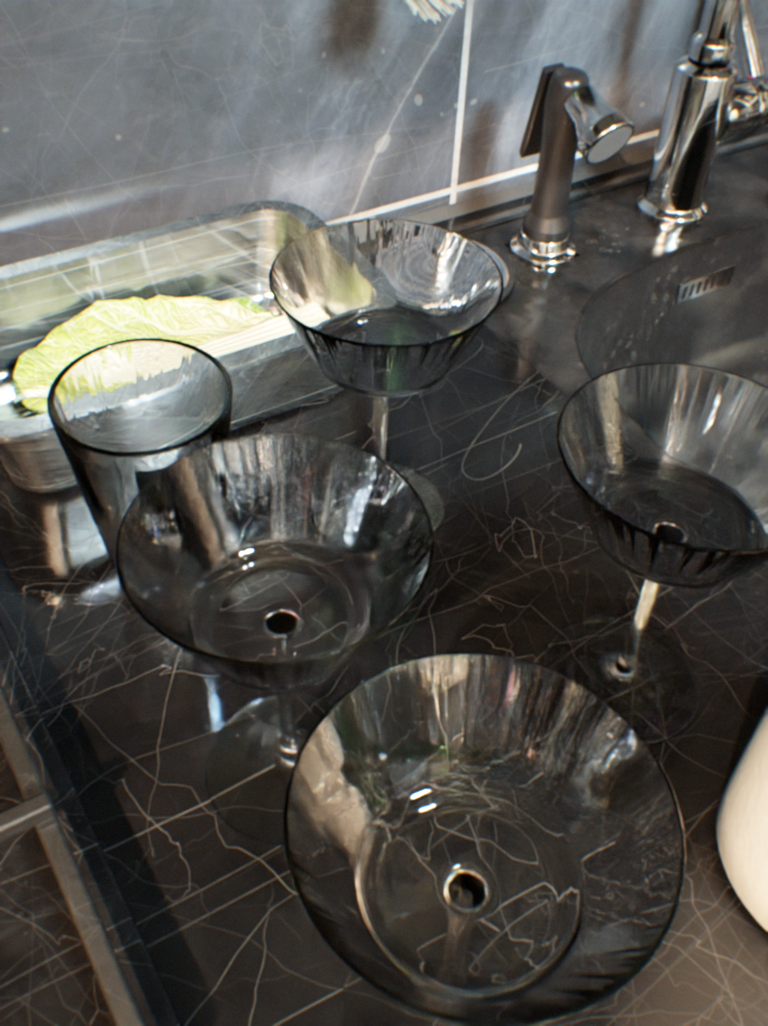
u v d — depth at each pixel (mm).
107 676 478
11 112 578
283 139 685
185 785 438
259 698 472
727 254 815
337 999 377
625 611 516
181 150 650
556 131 692
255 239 680
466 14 703
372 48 679
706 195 842
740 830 397
